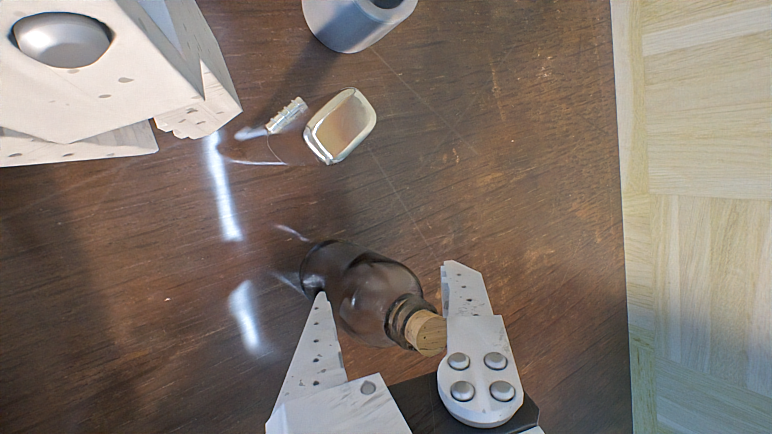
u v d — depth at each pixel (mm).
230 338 207
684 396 371
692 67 298
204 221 195
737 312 316
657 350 382
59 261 168
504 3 276
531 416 101
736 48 273
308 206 221
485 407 96
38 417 170
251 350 213
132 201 179
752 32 264
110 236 177
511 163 296
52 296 168
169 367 194
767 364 307
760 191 283
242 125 199
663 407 393
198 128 93
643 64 326
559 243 333
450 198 270
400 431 96
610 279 377
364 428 97
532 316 326
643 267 372
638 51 326
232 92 85
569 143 326
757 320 305
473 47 267
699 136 306
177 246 190
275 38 203
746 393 325
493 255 296
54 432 173
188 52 50
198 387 202
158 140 182
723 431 349
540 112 306
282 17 204
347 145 116
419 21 244
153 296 188
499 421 98
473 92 271
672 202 335
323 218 226
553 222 327
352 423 99
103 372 181
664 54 311
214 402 207
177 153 186
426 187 260
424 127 254
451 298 153
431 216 264
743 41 269
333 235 230
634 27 324
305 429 98
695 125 306
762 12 257
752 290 303
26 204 161
